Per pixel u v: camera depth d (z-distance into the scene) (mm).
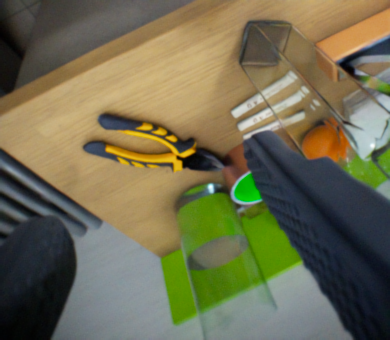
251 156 98
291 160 81
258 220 590
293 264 519
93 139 370
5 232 570
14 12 1071
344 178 68
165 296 567
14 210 549
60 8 541
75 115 342
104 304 590
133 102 357
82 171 395
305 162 78
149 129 372
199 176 482
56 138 351
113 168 410
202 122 413
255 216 557
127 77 335
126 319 559
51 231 95
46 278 85
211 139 440
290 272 531
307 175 72
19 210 557
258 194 491
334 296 60
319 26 381
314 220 59
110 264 644
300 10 357
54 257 92
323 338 456
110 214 466
